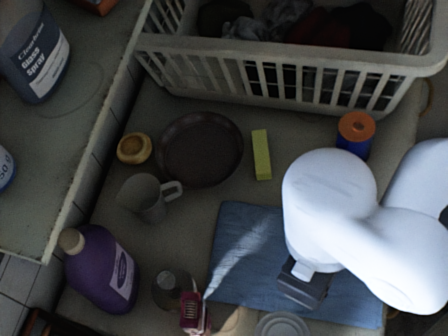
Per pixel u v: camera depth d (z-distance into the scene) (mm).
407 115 999
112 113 1151
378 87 886
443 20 778
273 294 923
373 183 429
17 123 652
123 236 1069
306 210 433
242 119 1103
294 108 1059
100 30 679
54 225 574
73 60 670
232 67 1163
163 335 958
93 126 616
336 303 885
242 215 995
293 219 453
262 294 929
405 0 1058
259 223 981
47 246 568
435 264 384
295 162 456
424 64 757
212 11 1190
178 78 1193
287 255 948
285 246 956
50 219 578
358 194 423
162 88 1200
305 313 894
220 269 967
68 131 623
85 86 646
